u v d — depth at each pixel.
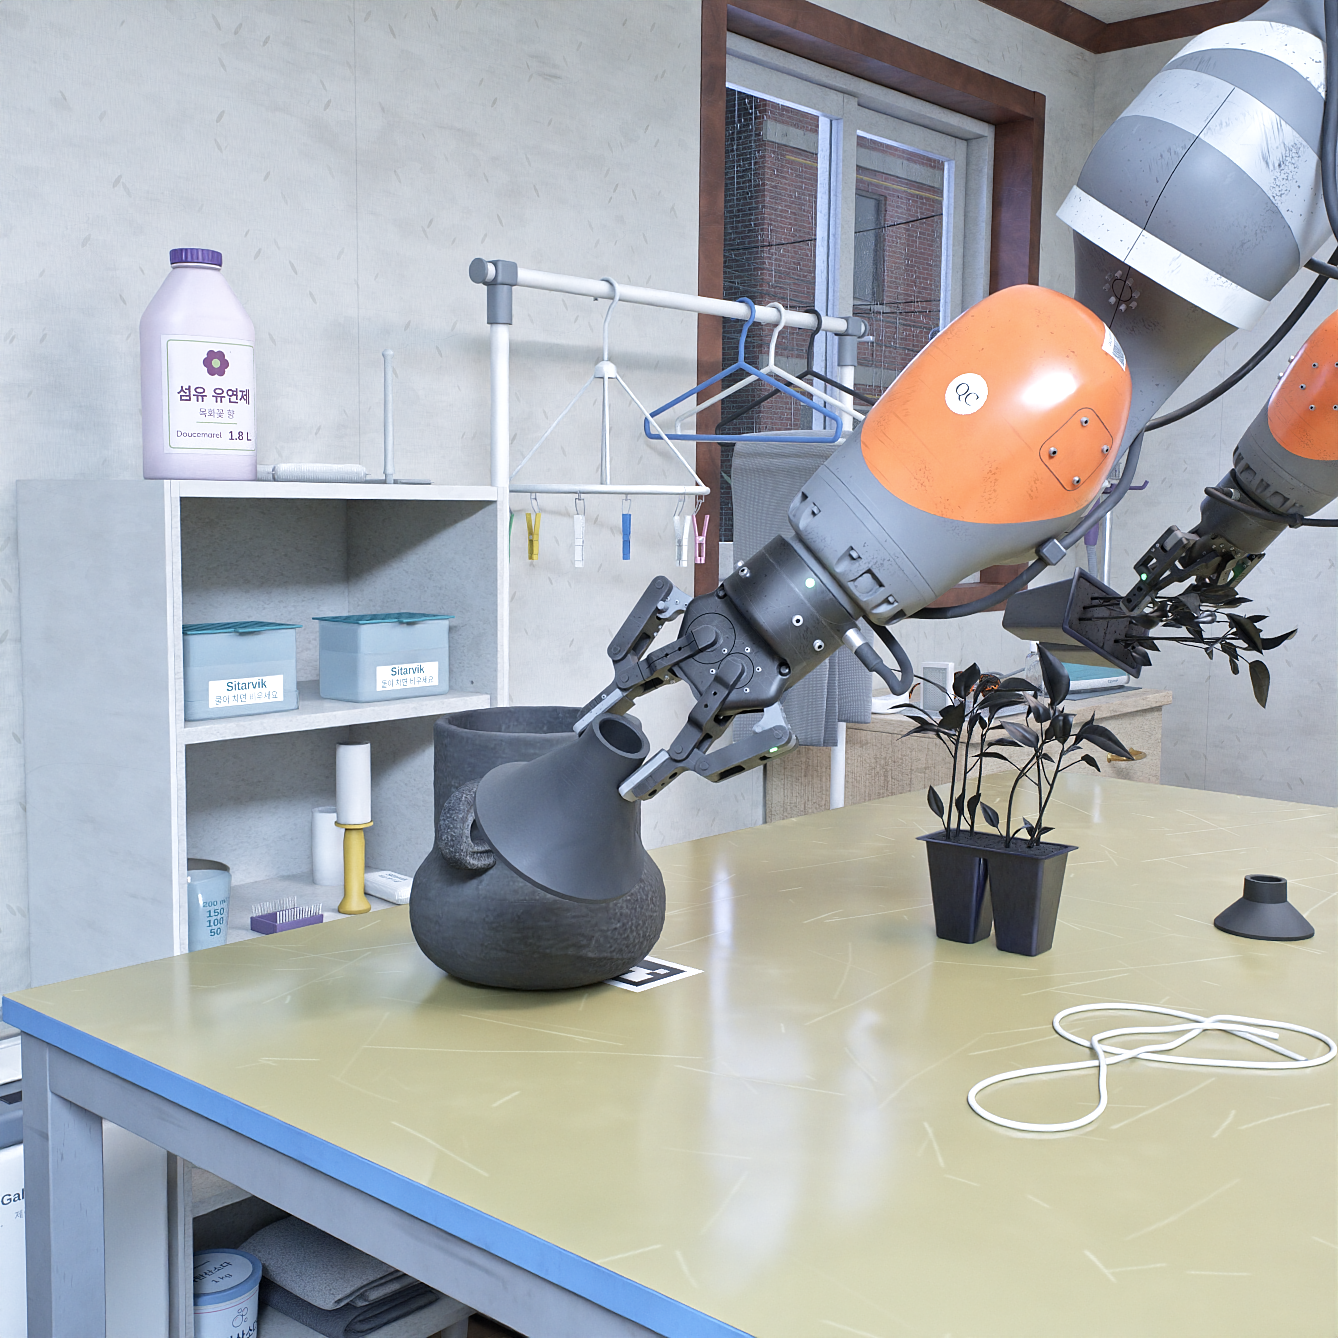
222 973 1.409
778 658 0.942
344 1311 2.074
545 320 2.583
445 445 2.446
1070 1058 1.215
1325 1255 0.903
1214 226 0.878
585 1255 0.890
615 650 0.976
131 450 2.058
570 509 2.658
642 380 2.765
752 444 2.792
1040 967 1.452
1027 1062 1.205
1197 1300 0.850
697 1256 0.890
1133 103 0.923
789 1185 0.984
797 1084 1.153
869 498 0.903
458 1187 0.976
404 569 2.221
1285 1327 0.824
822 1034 1.262
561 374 2.619
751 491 2.778
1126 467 0.992
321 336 2.262
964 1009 1.329
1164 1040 1.259
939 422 0.889
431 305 2.406
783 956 1.477
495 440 2.201
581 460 2.668
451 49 2.399
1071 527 0.979
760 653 0.947
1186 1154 1.039
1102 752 3.207
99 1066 1.242
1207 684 3.800
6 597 1.950
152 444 1.890
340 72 2.254
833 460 0.934
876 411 0.925
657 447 2.807
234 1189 1.879
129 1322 1.724
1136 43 3.798
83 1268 1.358
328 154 2.249
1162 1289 0.861
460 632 2.154
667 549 2.847
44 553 1.904
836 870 1.826
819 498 0.921
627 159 2.697
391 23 2.314
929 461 0.891
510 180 2.505
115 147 2.012
